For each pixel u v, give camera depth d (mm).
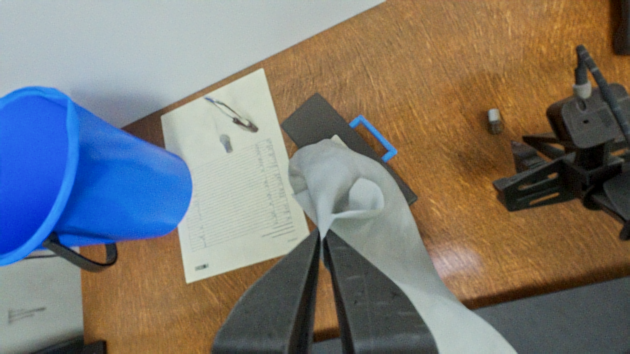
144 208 485
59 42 447
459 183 454
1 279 871
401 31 531
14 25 403
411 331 63
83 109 401
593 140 234
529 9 470
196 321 548
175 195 553
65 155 539
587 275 385
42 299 950
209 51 551
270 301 79
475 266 426
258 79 609
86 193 381
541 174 296
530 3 471
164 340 561
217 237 568
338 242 114
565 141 250
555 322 366
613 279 359
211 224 578
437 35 509
